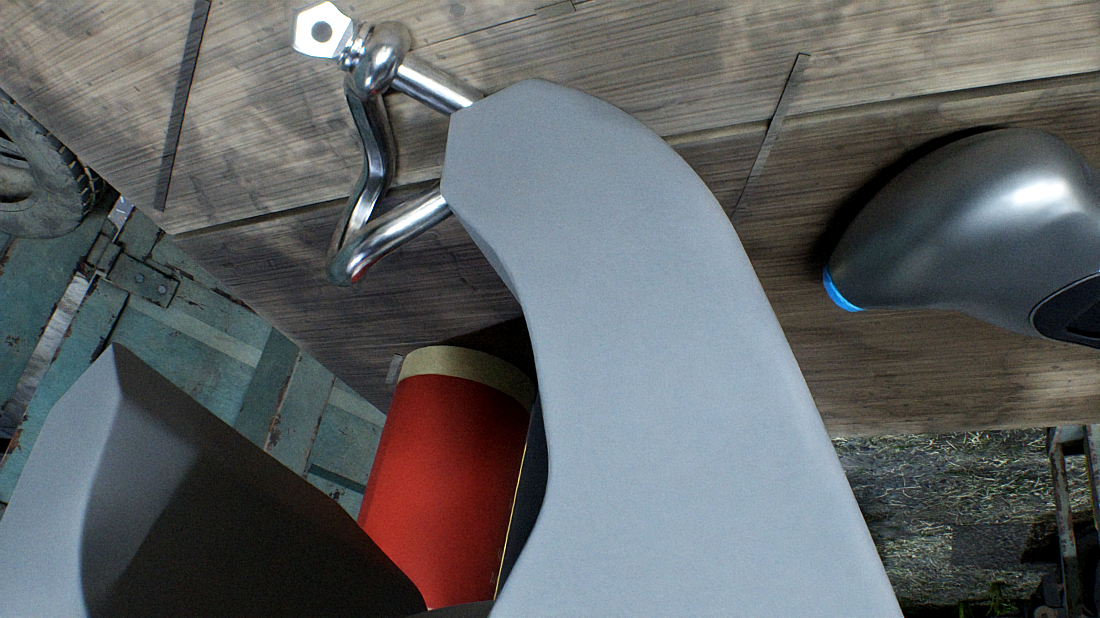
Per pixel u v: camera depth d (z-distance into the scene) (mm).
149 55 177
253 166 209
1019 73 139
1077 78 138
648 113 169
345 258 169
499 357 280
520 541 192
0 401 1384
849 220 185
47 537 72
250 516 100
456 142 94
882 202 157
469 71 167
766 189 181
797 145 168
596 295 59
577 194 70
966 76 143
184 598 77
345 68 153
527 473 205
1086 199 133
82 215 1131
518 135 87
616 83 163
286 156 203
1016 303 153
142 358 1717
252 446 129
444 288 246
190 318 1797
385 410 345
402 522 244
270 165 207
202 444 100
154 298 1730
